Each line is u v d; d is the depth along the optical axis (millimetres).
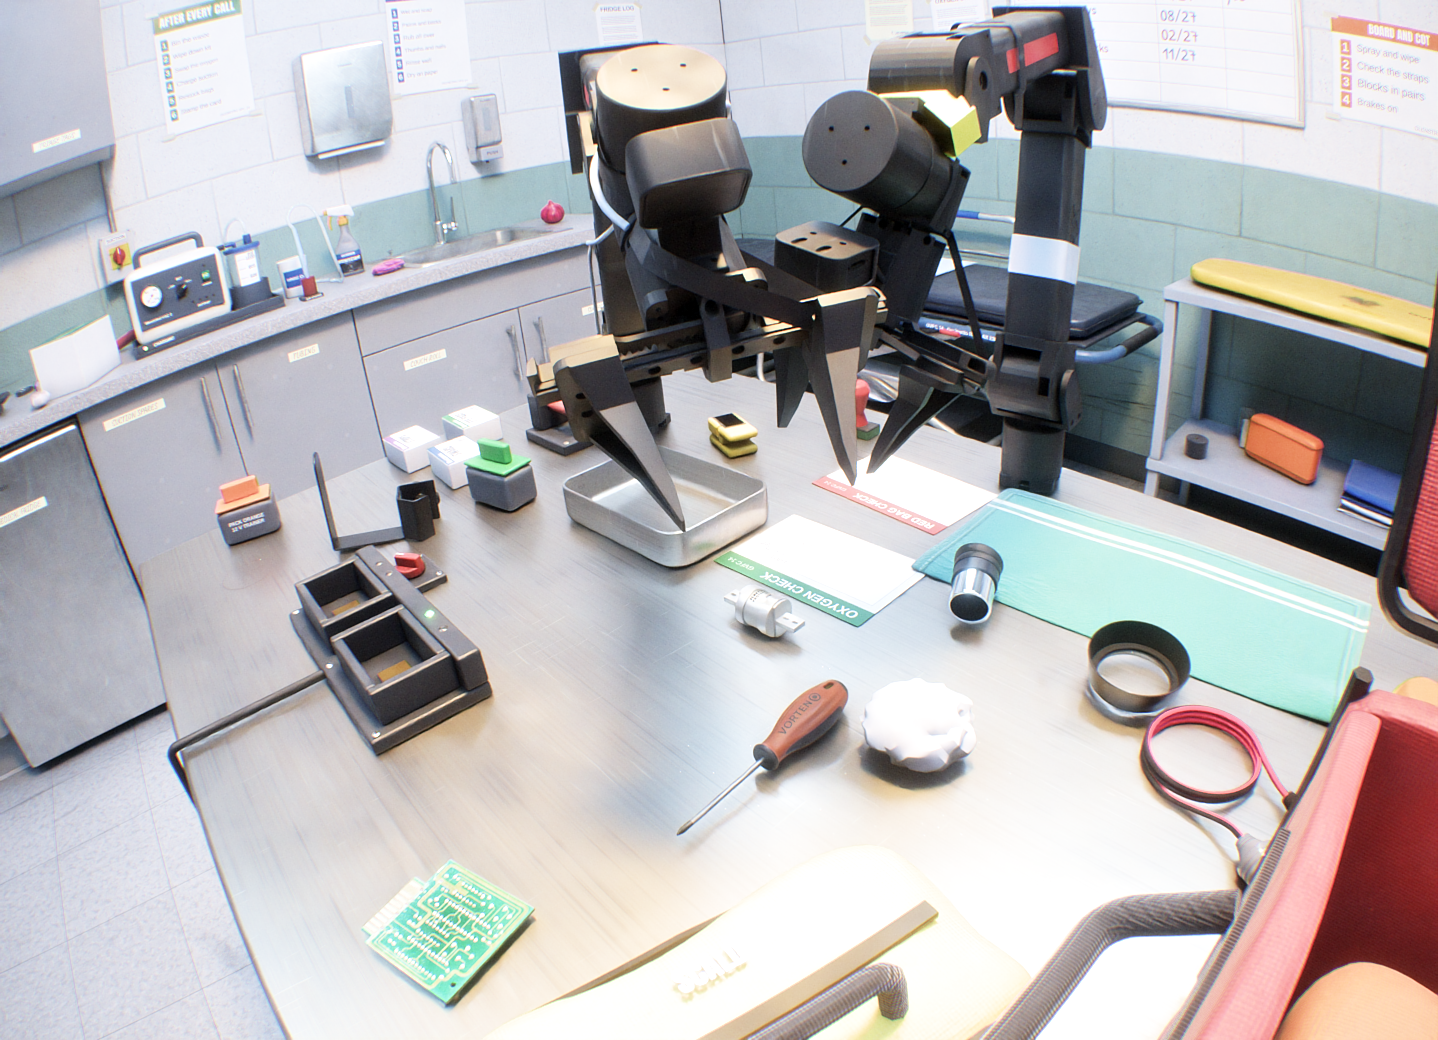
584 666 570
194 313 1817
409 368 2164
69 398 1510
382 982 344
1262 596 537
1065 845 383
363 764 491
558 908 387
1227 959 151
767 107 3139
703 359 375
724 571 664
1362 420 1823
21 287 1744
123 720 1800
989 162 2506
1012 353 679
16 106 1345
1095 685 470
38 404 1480
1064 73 580
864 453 840
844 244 424
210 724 514
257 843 428
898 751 432
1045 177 618
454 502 834
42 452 1493
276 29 2007
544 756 491
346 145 2244
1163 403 1936
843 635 572
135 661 1795
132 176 1881
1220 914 184
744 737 492
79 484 1583
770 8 2882
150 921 1280
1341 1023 153
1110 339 2436
